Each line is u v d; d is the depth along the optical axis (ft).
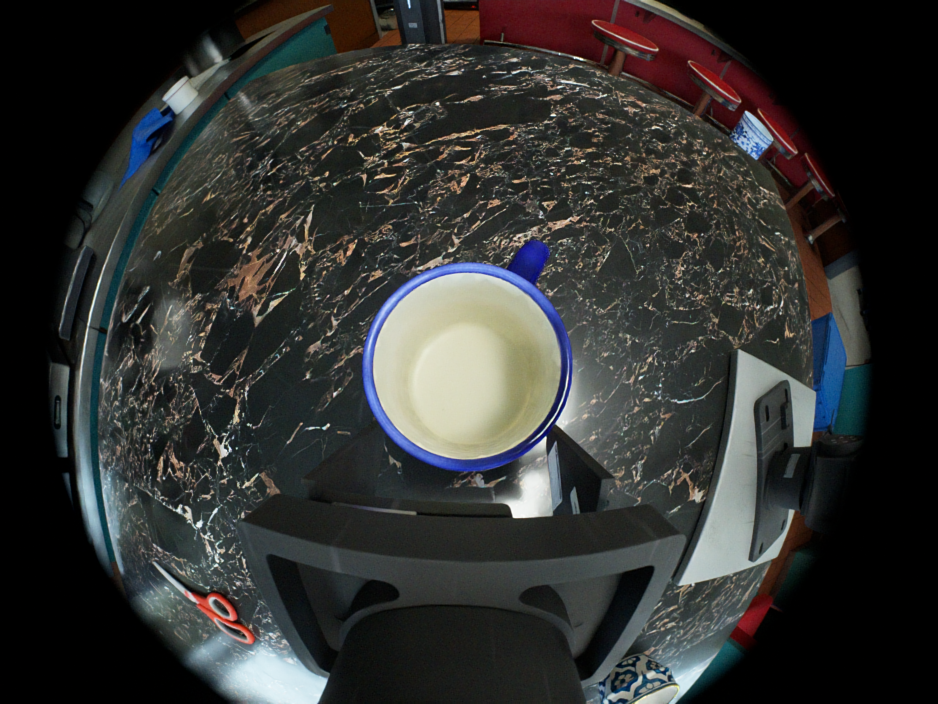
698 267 0.777
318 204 0.859
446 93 0.933
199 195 0.934
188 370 0.793
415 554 0.175
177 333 0.819
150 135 0.951
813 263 3.692
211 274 0.846
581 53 4.035
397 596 0.175
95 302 0.815
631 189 0.828
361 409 0.751
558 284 0.782
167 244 0.903
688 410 0.712
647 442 0.706
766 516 0.548
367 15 4.018
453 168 0.856
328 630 0.222
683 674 0.476
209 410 0.767
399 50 1.042
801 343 0.711
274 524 0.182
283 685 0.553
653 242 0.794
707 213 0.811
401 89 0.953
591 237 0.801
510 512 0.263
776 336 0.726
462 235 0.814
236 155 0.957
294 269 0.823
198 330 0.814
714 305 0.756
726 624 0.519
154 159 0.957
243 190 0.903
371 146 0.892
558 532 0.201
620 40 2.261
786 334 0.723
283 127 0.960
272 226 0.857
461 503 0.276
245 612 0.641
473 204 0.830
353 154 0.890
